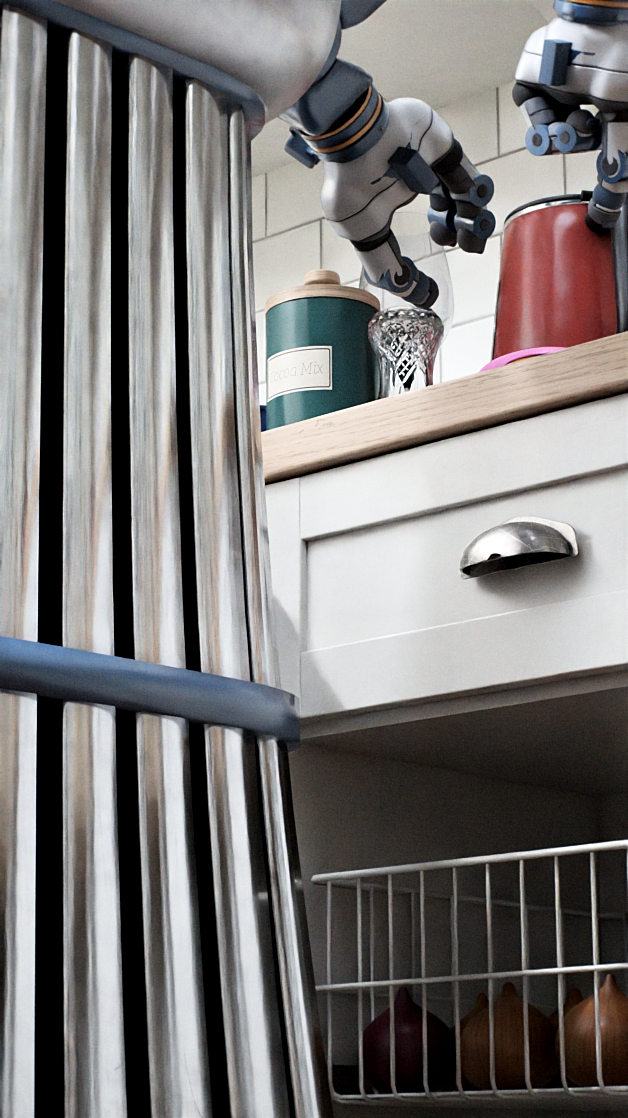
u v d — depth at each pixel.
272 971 1.270
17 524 1.218
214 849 1.265
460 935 1.986
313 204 2.551
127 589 1.270
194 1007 1.222
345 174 1.688
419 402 1.799
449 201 1.772
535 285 1.999
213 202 1.368
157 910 1.220
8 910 1.157
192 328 1.338
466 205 1.750
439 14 2.255
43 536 1.255
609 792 2.133
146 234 1.323
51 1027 1.184
